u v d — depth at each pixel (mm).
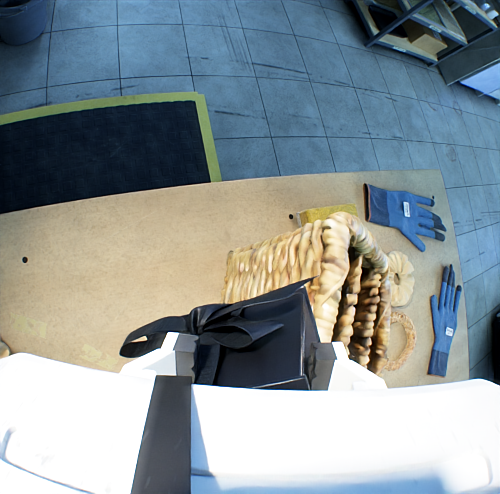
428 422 91
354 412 100
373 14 1938
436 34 2040
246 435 91
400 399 104
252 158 1572
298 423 96
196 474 79
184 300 507
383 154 1920
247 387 137
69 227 455
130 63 1401
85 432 84
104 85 1345
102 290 463
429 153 2126
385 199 679
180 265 511
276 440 89
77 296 448
